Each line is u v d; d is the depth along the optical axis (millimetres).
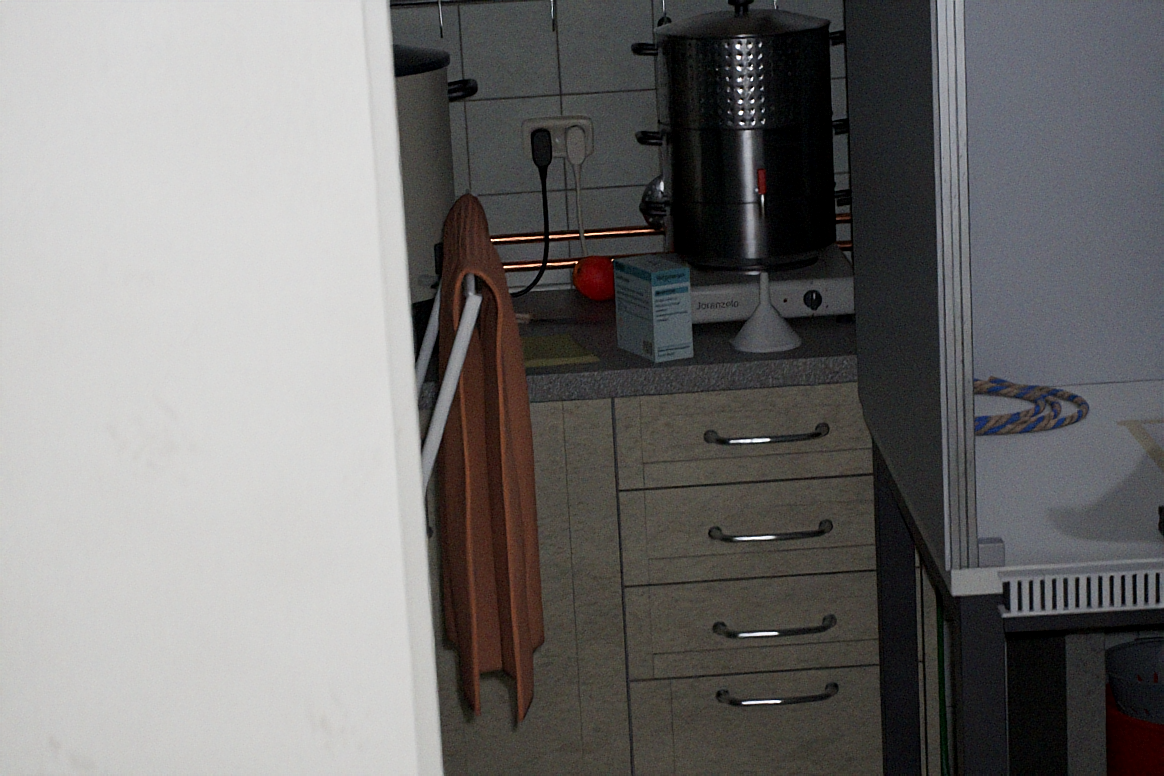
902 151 3182
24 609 1201
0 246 1166
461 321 2491
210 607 1219
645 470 3949
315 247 1195
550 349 4003
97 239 1174
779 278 4089
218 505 1210
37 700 1211
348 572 1229
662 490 3957
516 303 4378
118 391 1190
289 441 1210
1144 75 3729
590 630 3999
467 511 2621
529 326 4199
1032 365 3818
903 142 3168
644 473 3950
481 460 2756
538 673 4019
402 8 4363
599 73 4396
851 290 4069
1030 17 3709
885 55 3290
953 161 2925
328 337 1204
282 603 1225
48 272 1172
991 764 3082
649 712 4031
